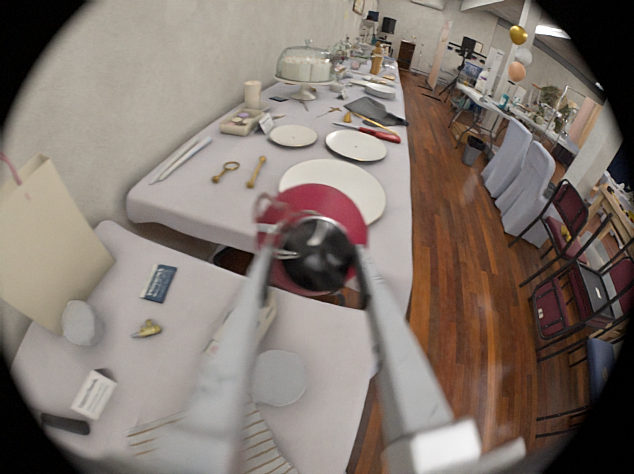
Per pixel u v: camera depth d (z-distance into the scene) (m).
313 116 0.911
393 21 5.256
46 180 0.211
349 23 2.591
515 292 1.311
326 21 1.706
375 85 1.263
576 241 1.090
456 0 4.178
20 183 0.165
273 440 0.262
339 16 2.020
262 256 0.102
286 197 0.138
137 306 0.362
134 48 0.391
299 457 0.248
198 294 0.396
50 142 0.288
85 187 0.430
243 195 0.567
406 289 0.472
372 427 0.824
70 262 0.295
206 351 0.267
